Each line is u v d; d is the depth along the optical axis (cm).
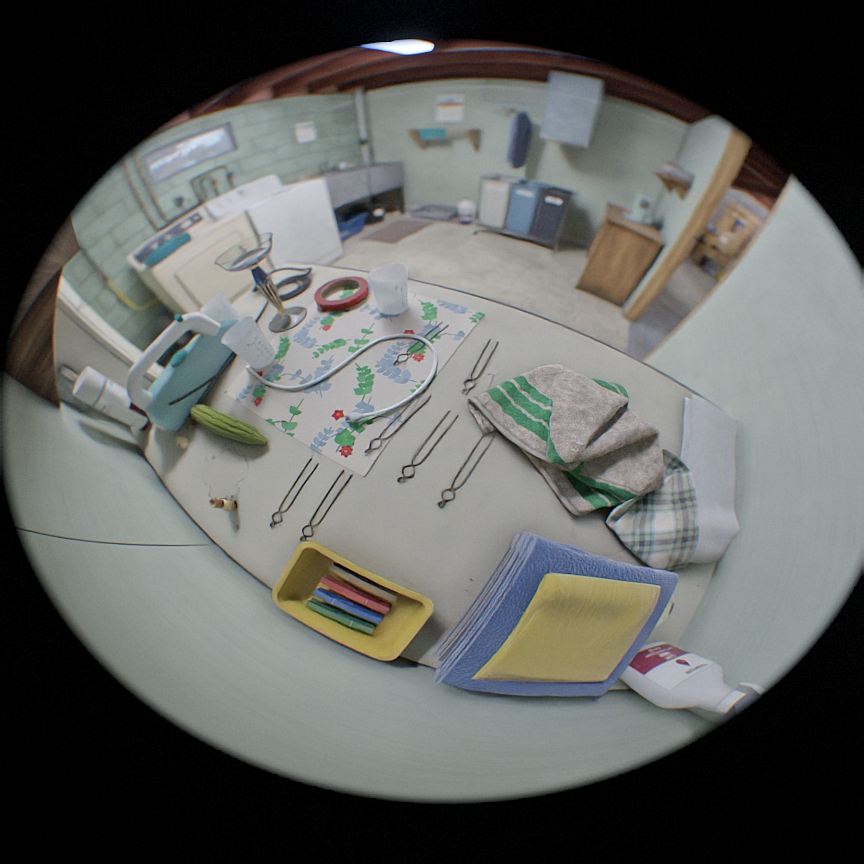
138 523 15.9
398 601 24.5
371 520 28.9
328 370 37.3
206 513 27.3
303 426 33.5
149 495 22.9
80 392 14.5
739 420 37.5
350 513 29.1
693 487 27.1
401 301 43.9
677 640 18.7
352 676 14.5
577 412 28.7
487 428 33.1
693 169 46.4
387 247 199.0
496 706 13.8
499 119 95.0
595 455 27.3
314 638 18.9
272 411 34.3
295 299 45.2
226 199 89.7
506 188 151.2
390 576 26.1
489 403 33.5
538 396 34.2
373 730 6.8
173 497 28.6
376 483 30.8
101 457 17.3
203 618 11.5
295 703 7.2
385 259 188.4
